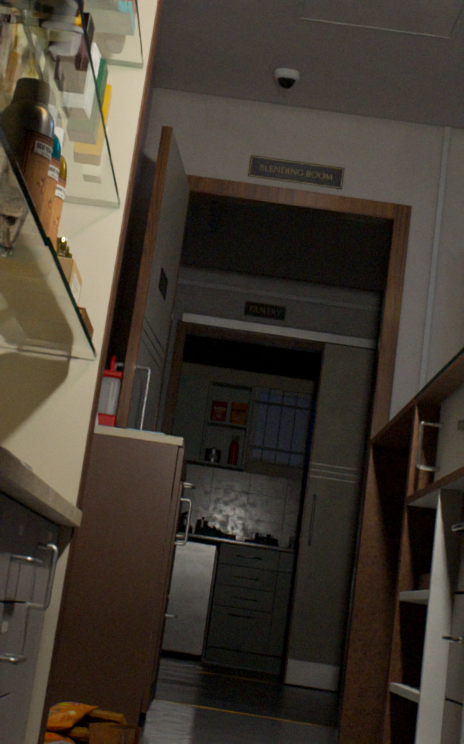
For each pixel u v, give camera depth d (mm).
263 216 9132
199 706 6393
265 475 12747
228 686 8540
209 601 11886
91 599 4651
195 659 11855
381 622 4117
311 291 10644
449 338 6785
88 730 3702
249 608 11869
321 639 9924
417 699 2777
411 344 6780
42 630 2906
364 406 10352
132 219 6923
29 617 2652
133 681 4582
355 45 6252
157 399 6612
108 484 4749
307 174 7009
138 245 6928
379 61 6386
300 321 10584
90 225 3133
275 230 9417
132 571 4673
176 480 4752
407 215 6943
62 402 3030
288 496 12685
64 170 2391
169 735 4760
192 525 12629
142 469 4761
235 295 10643
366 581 4148
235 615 11816
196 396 12635
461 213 6949
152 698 5021
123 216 3136
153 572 4671
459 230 6926
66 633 4624
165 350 6698
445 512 2825
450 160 7022
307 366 13004
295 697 8469
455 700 2614
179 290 10659
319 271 10321
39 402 3030
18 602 2567
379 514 4198
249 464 12775
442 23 5885
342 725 4043
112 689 4576
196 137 7071
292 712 7003
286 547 12567
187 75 6912
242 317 10598
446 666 2748
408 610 3230
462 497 2833
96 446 4784
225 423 12619
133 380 5792
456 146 7040
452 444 3110
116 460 4770
